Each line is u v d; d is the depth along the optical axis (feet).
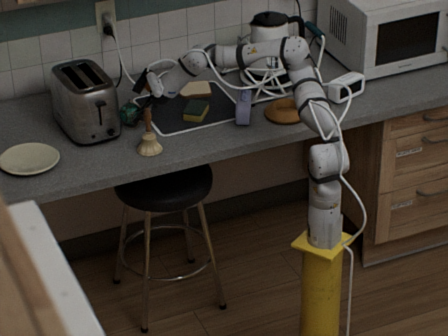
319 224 10.343
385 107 12.162
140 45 12.770
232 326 12.841
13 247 2.833
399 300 13.206
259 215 14.733
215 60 11.121
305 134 11.802
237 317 12.975
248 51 10.973
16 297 2.653
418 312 13.019
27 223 4.991
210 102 12.297
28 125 11.934
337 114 12.048
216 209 14.505
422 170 13.000
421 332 12.722
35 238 4.893
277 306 13.135
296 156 14.630
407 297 13.252
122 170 11.145
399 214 13.261
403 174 12.929
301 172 14.812
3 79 12.280
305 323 11.049
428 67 12.947
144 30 12.690
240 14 13.115
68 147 11.537
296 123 11.880
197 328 12.821
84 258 13.987
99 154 11.411
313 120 10.330
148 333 12.761
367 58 12.442
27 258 2.793
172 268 13.784
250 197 14.641
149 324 12.893
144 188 12.035
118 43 12.638
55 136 11.731
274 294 13.325
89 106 11.286
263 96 12.417
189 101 12.323
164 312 13.071
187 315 13.018
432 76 12.756
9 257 2.798
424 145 12.838
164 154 11.394
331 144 10.056
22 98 12.446
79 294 4.557
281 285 13.469
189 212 14.341
